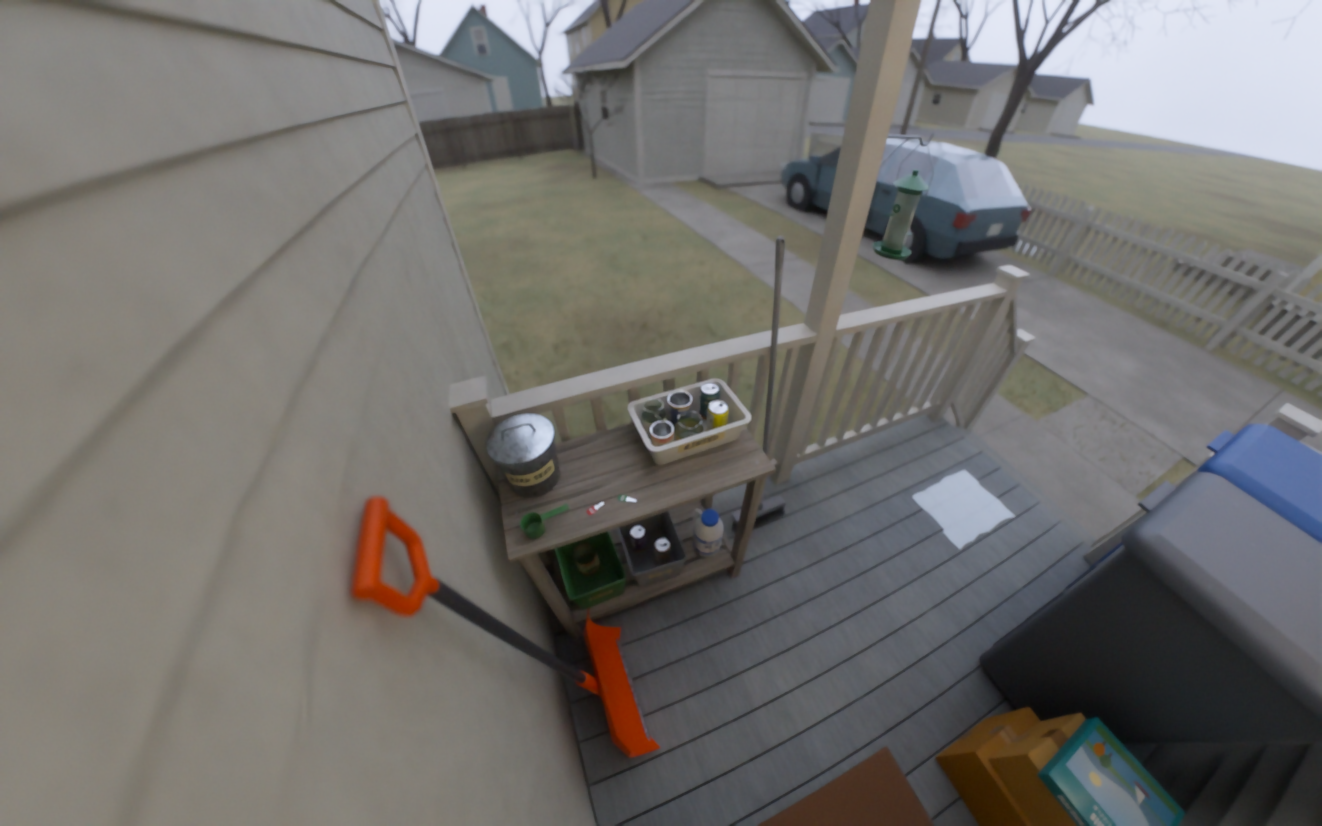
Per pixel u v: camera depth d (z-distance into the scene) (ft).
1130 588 2.655
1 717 0.412
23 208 0.583
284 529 1.099
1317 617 1.926
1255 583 2.126
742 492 6.690
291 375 1.306
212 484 0.875
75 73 0.693
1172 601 2.391
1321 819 1.902
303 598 1.074
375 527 1.471
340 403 1.626
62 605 0.521
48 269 0.606
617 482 3.798
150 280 0.818
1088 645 3.085
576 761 3.819
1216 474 2.933
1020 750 3.002
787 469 6.576
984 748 3.327
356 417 1.720
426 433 2.654
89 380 0.636
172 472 0.782
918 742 4.012
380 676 1.351
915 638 4.857
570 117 40.066
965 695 4.315
